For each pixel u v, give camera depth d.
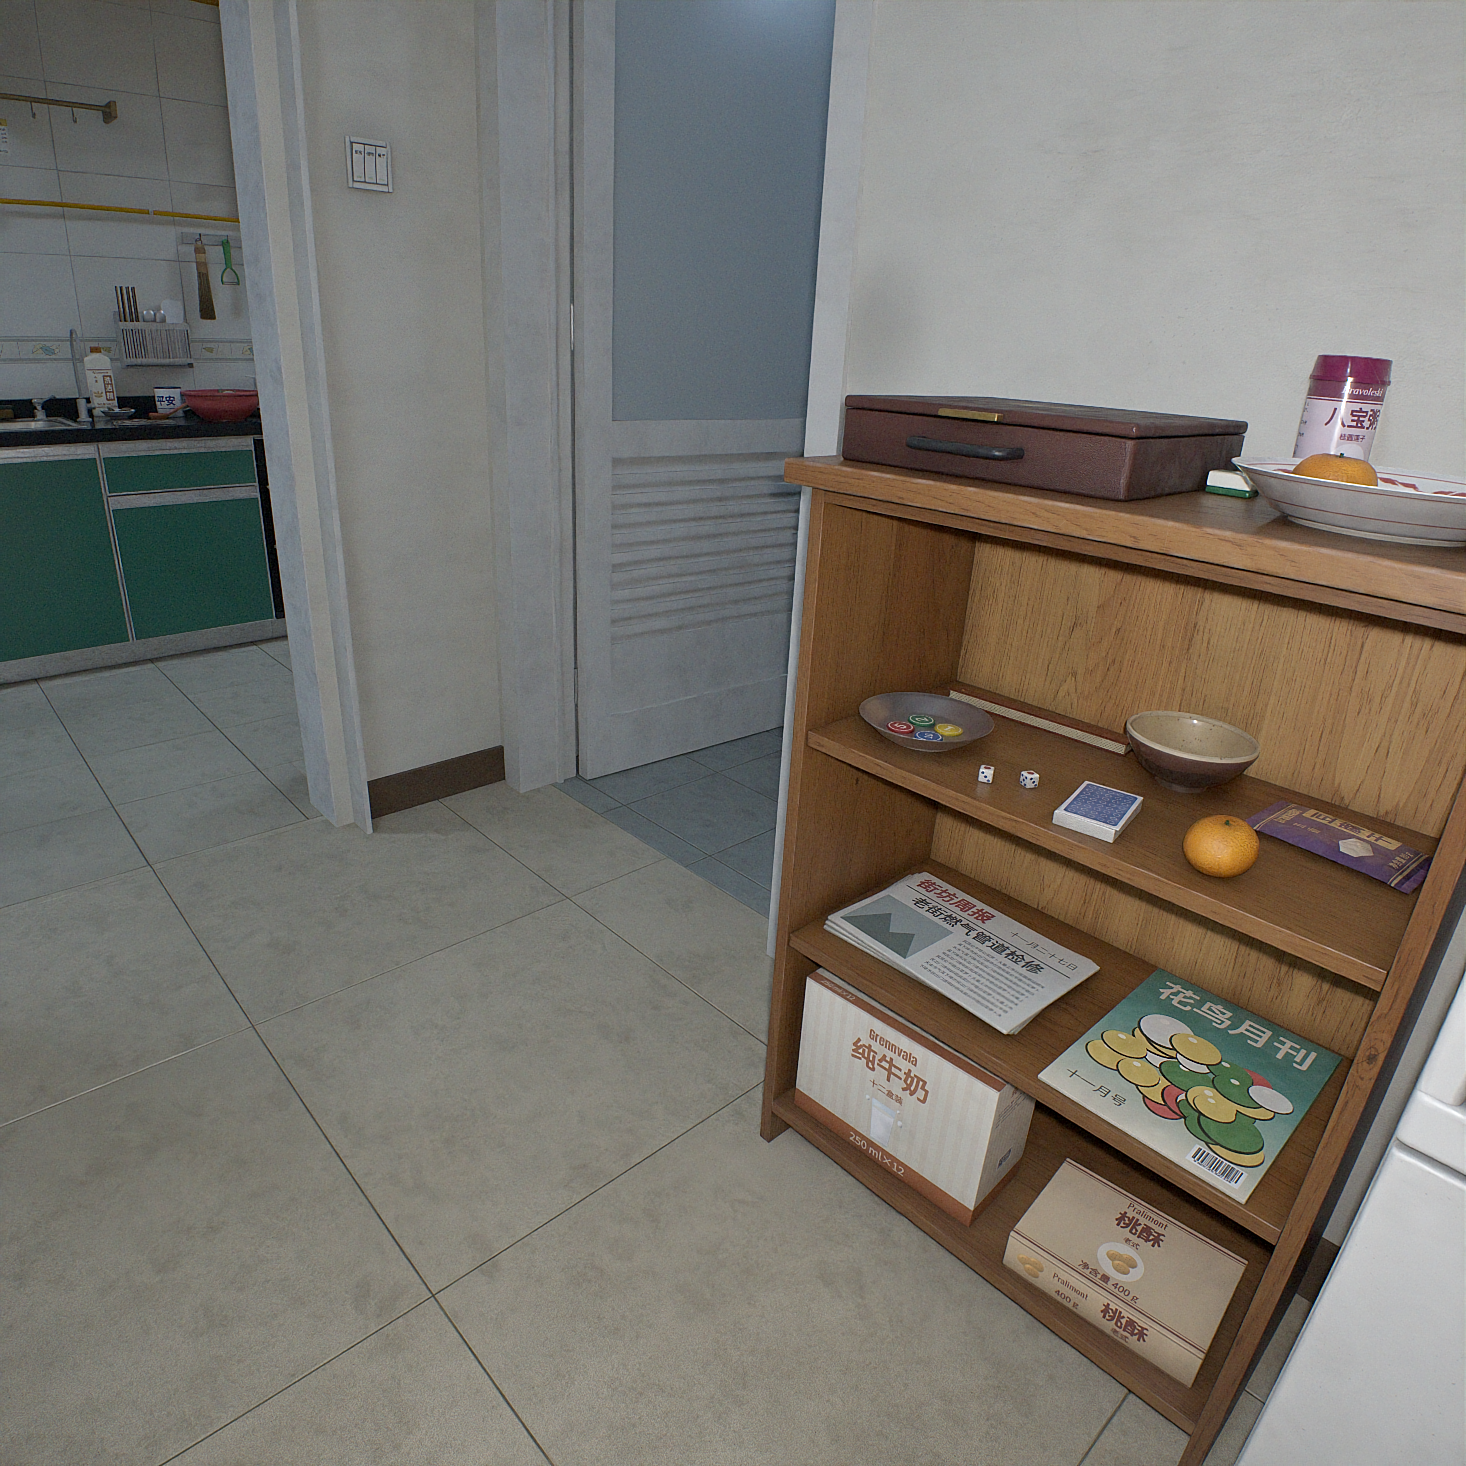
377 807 2.093
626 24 1.784
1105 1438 0.929
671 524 2.256
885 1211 1.189
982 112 1.055
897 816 1.248
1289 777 0.962
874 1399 0.962
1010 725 1.096
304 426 1.745
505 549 2.042
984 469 0.827
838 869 1.188
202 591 3.009
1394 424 0.840
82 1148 1.204
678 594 2.340
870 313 1.234
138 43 2.815
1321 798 0.943
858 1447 0.916
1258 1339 0.801
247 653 3.116
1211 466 0.859
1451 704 0.840
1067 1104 0.905
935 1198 1.106
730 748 2.559
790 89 2.064
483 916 1.764
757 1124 1.318
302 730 2.070
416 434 1.901
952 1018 1.018
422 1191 1.182
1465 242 0.768
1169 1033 0.999
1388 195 0.800
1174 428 0.773
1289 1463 0.705
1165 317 0.967
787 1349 1.011
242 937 1.660
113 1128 1.240
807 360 2.355
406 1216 1.146
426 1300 1.044
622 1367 0.984
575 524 2.239
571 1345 1.004
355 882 1.849
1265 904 0.748
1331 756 0.927
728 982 1.616
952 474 0.853
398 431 1.873
